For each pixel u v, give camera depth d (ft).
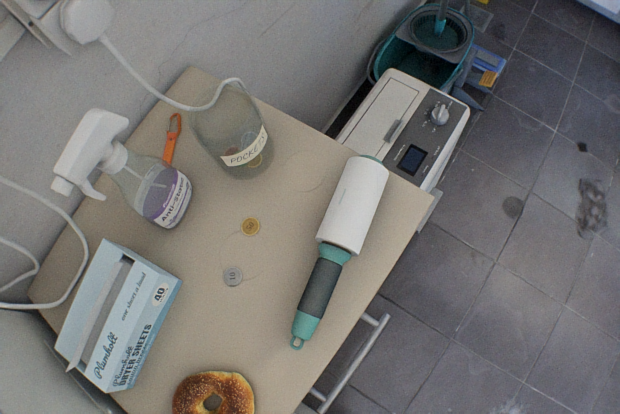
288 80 3.030
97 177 1.833
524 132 4.355
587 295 3.655
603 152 4.139
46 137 1.419
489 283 3.871
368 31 3.827
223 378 1.361
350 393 3.698
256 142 1.455
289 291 1.500
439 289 3.923
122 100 1.717
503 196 4.144
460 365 3.645
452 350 3.707
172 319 1.517
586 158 4.148
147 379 1.445
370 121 2.697
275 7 2.328
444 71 4.625
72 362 1.177
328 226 1.395
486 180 4.228
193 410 1.312
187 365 1.449
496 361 3.602
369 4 3.471
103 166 1.133
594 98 4.387
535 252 3.899
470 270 3.941
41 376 1.262
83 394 1.390
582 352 3.468
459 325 3.780
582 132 4.259
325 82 3.650
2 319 1.370
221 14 1.962
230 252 1.579
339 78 3.884
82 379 1.486
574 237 3.880
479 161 4.310
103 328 1.328
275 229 1.587
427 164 2.550
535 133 4.333
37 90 1.259
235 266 1.558
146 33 1.607
